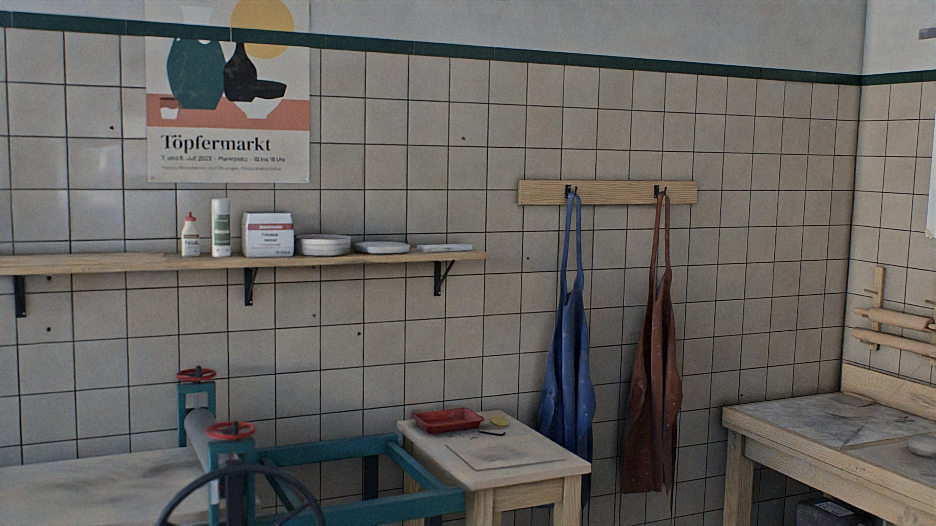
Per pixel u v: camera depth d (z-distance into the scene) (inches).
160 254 105.31
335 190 117.50
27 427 105.28
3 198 101.41
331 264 118.46
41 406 105.66
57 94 102.46
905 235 147.17
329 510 94.03
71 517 86.96
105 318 107.49
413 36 119.45
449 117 123.02
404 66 119.43
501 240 128.59
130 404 109.88
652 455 140.55
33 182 102.49
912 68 144.94
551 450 111.52
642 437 140.30
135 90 105.88
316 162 116.00
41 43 101.15
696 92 139.92
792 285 153.00
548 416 131.55
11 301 103.00
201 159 109.88
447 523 130.40
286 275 116.10
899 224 148.16
